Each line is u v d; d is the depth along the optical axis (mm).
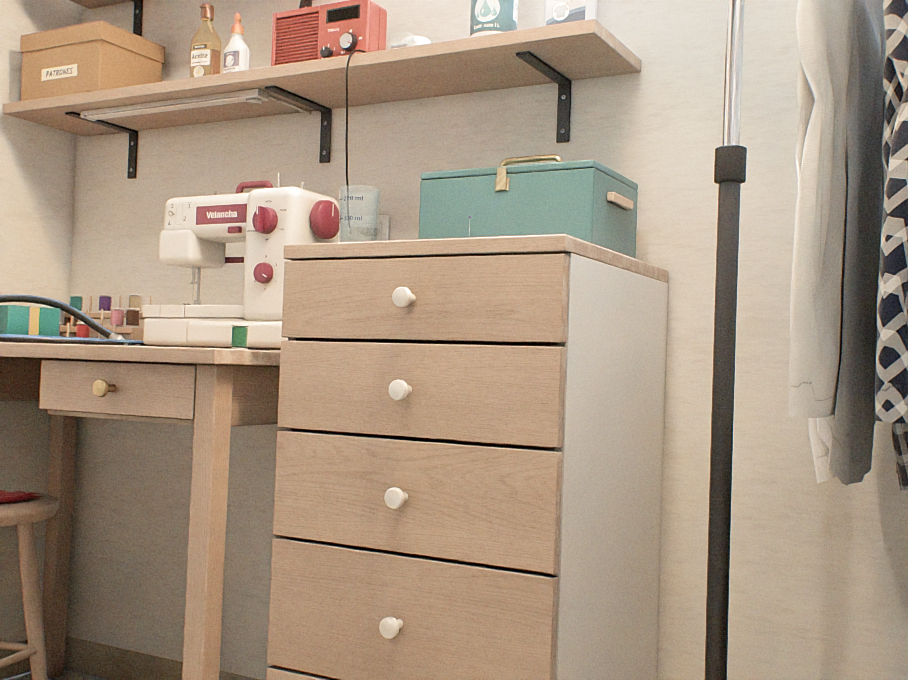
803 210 1047
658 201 1688
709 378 1634
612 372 1445
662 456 1659
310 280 1482
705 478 1631
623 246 1592
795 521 1561
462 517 1343
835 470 1064
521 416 1307
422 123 1920
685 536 1643
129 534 2250
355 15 1827
